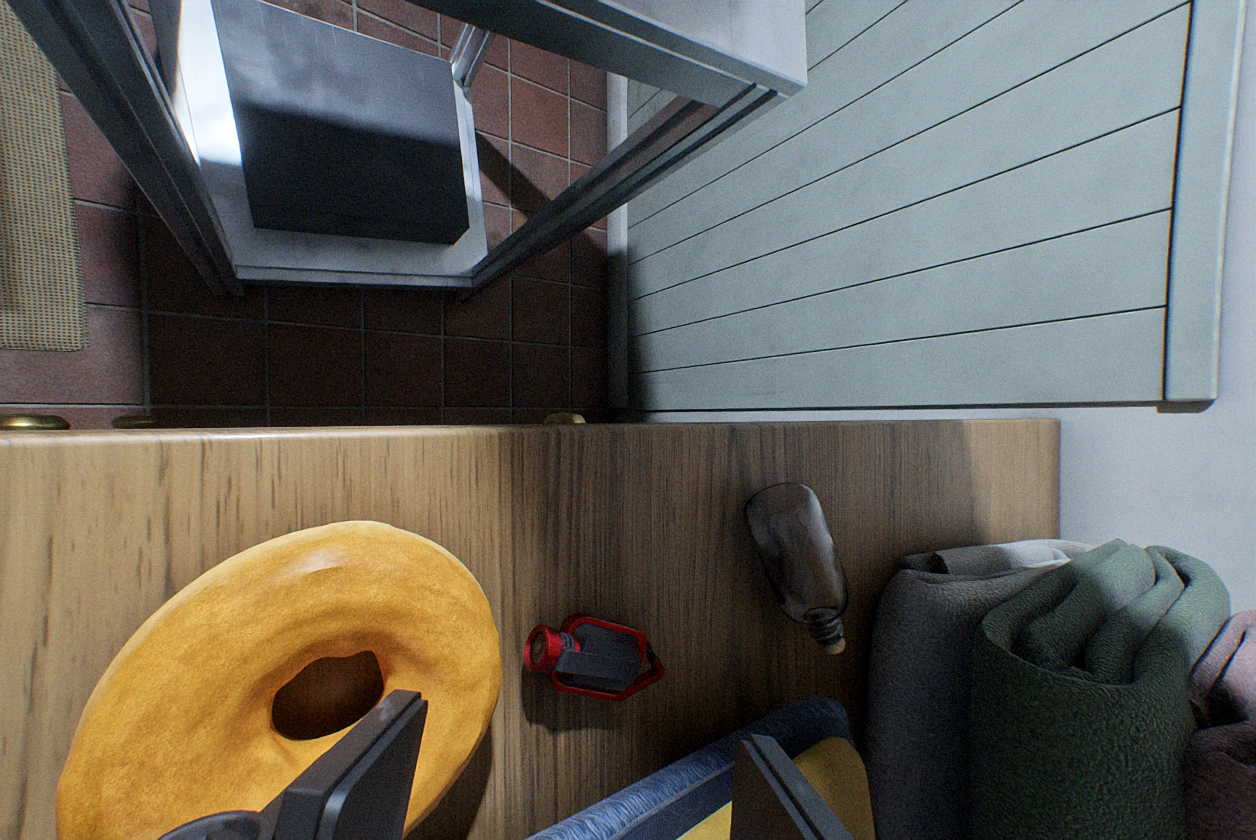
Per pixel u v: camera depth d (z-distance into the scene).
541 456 0.207
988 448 0.447
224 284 0.808
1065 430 0.546
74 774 0.113
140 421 0.534
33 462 0.130
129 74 0.315
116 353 0.797
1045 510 0.522
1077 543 0.480
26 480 0.130
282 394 0.912
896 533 0.363
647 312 1.171
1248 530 0.455
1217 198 0.460
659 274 1.131
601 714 0.224
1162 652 0.281
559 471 0.211
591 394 1.273
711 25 0.324
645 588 0.237
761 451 0.281
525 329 1.172
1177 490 0.485
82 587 0.135
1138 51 0.505
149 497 0.141
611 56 0.328
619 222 1.244
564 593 0.213
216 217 0.590
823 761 0.214
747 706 0.277
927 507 0.387
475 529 0.192
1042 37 0.562
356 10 0.977
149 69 0.346
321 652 0.137
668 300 1.105
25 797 0.132
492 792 0.197
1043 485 0.519
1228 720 0.278
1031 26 0.570
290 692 0.160
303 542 0.139
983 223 0.602
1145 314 0.495
